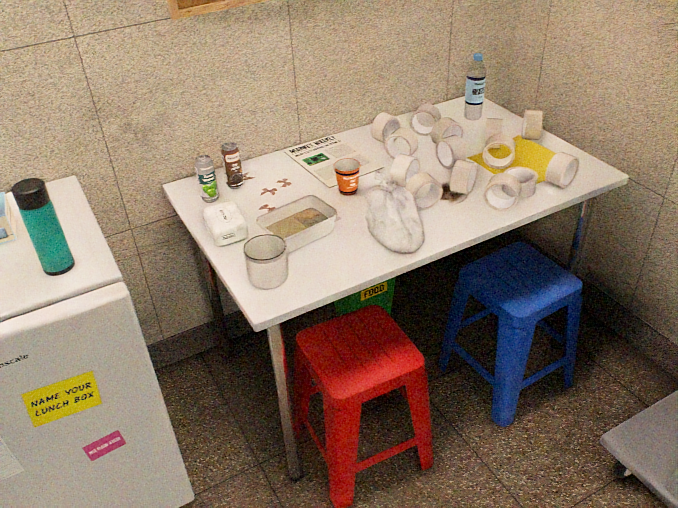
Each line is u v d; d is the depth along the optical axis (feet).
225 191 6.289
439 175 6.375
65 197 5.562
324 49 6.608
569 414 6.964
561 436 6.746
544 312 6.240
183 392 7.410
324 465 6.577
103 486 5.450
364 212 5.909
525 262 6.709
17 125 5.527
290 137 6.963
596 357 7.596
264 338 8.052
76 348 4.586
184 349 7.750
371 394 5.540
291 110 6.793
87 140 5.892
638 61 6.417
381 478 6.434
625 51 6.511
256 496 6.329
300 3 6.218
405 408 7.110
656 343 7.387
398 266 5.269
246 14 6.011
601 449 6.603
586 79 7.066
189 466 6.628
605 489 6.248
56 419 4.828
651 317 7.373
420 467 6.517
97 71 5.620
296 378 6.305
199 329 7.701
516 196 5.691
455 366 7.567
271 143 6.884
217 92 6.275
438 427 6.894
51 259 4.609
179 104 6.147
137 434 5.328
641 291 7.380
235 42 6.100
